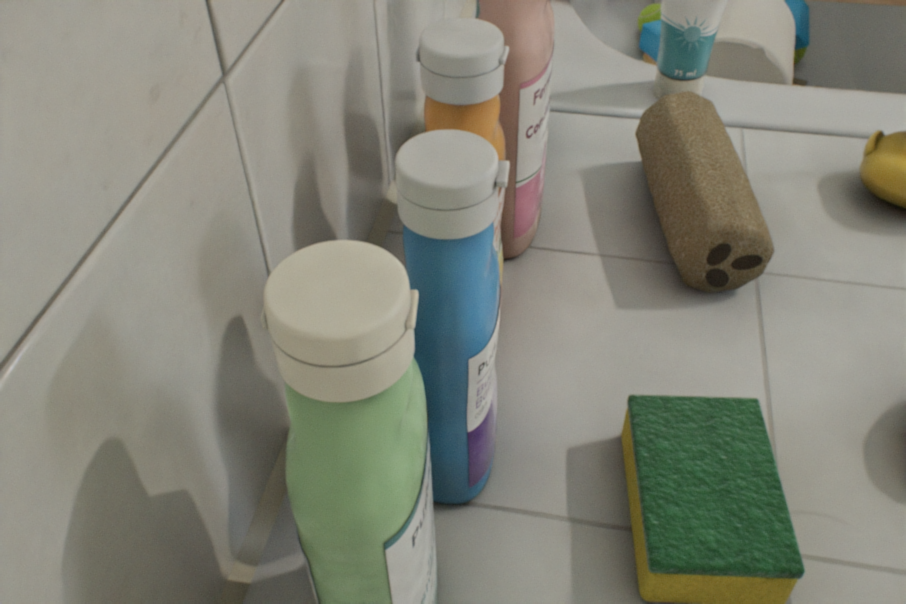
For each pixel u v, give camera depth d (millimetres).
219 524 364
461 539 402
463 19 391
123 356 269
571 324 504
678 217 507
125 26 248
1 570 222
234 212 340
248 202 353
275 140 375
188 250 305
